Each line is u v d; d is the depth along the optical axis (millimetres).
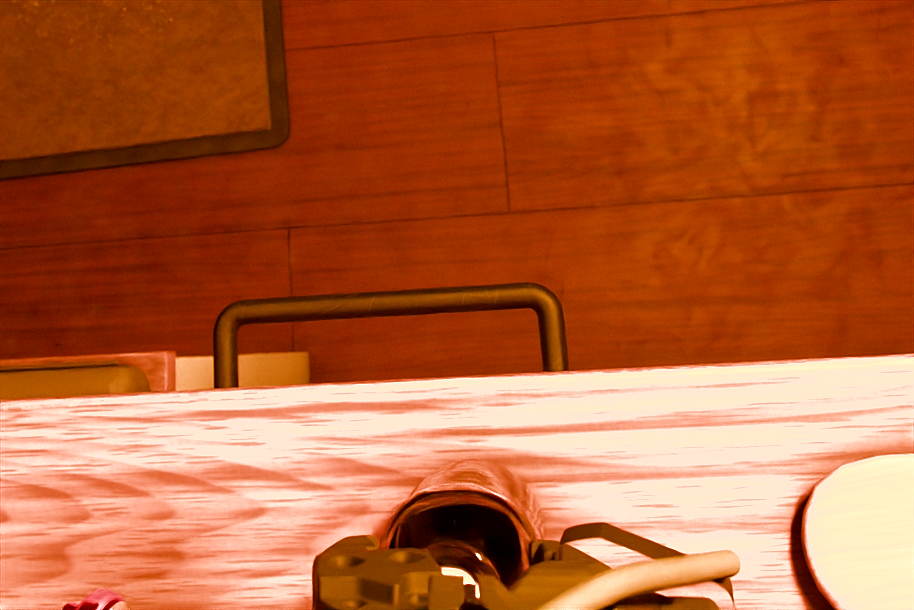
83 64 1241
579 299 1098
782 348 1056
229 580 328
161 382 705
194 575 330
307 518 329
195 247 1175
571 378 327
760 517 309
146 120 1211
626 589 162
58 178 1220
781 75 1122
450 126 1164
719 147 1114
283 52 1211
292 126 1192
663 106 1133
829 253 1071
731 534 310
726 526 310
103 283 1181
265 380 947
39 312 1185
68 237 1201
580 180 1128
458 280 1122
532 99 1157
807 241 1077
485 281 1117
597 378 326
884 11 1121
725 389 319
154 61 1227
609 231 1110
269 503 332
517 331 1100
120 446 343
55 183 1219
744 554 308
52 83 1241
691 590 308
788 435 314
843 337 1050
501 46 1177
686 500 314
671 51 1146
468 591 181
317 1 1224
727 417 317
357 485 329
